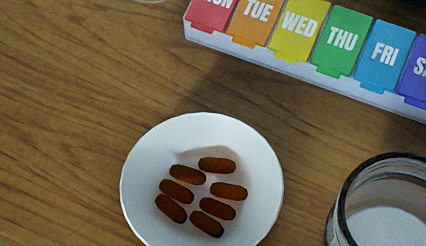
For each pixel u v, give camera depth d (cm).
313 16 62.2
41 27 65.0
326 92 62.9
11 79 63.5
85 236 59.1
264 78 63.3
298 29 61.8
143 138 59.6
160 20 65.2
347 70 60.6
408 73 60.5
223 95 62.9
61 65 63.8
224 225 58.9
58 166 61.0
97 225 59.4
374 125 61.9
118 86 63.2
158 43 64.4
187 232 58.7
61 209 59.8
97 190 60.3
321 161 60.9
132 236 59.1
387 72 60.5
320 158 61.0
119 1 65.8
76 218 59.6
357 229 55.7
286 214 59.5
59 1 65.8
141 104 62.6
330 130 61.8
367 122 62.0
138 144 59.5
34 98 62.9
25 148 61.5
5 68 63.8
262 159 59.5
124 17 65.3
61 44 64.5
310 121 62.0
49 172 60.8
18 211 59.8
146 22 65.1
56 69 63.7
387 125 61.9
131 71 63.6
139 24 65.0
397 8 65.4
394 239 55.5
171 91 63.0
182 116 60.2
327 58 60.9
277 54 61.1
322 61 60.9
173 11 65.4
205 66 63.7
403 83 60.2
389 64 60.7
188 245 57.8
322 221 59.3
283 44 61.4
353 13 62.2
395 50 61.1
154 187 59.7
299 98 62.7
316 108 62.4
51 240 59.0
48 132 61.9
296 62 61.0
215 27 61.9
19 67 63.8
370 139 61.5
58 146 61.5
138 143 59.5
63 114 62.4
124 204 57.9
